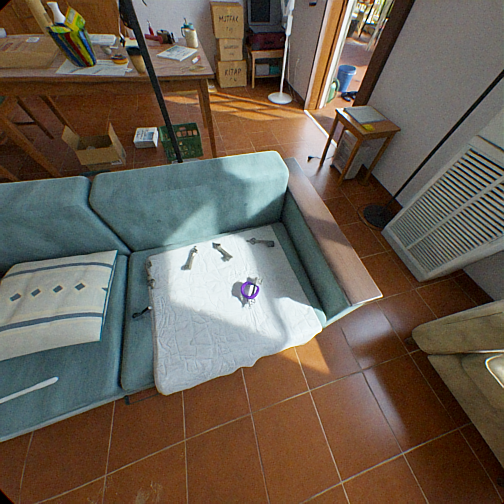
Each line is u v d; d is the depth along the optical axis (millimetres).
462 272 1417
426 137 1459
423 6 1352
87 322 702
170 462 898
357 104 1918
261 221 1125
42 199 729
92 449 915
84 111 2546
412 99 1501
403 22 1464
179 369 711
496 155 935
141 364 730
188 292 883
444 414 1034
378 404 1038
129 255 1054
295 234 1053
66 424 956
